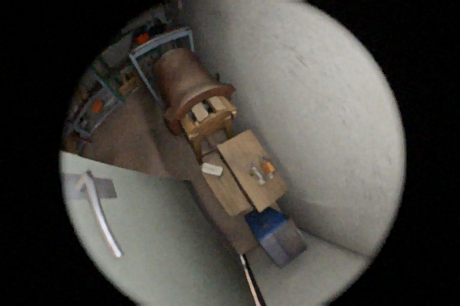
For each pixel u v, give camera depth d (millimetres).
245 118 759
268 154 753
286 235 513
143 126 1130
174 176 1067
